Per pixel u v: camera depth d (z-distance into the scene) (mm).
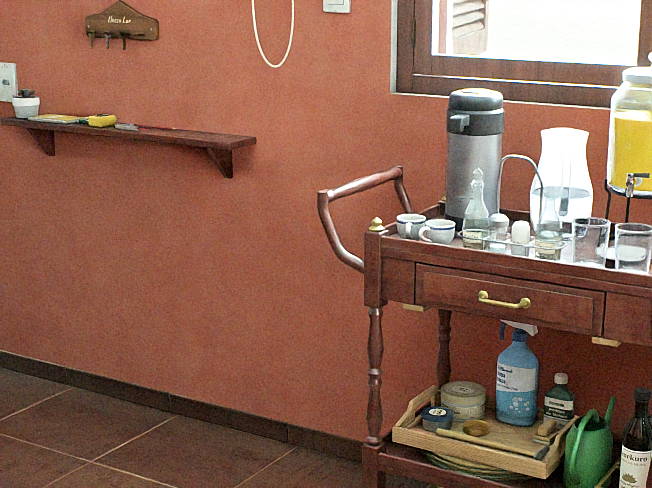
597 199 2567
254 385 3216
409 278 2364
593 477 2347
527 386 2559
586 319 2171
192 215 3200
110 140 3300
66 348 3588
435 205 2656
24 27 3382
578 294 2173
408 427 2570
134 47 3178
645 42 2465
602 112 2518
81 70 3301
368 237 2386
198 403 3333
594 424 2431
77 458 3102
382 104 2804
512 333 2564
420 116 2756
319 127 2915
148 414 3395
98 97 3289
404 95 2767
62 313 3563
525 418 2578
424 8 2722
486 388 2824
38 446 3177
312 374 3099
